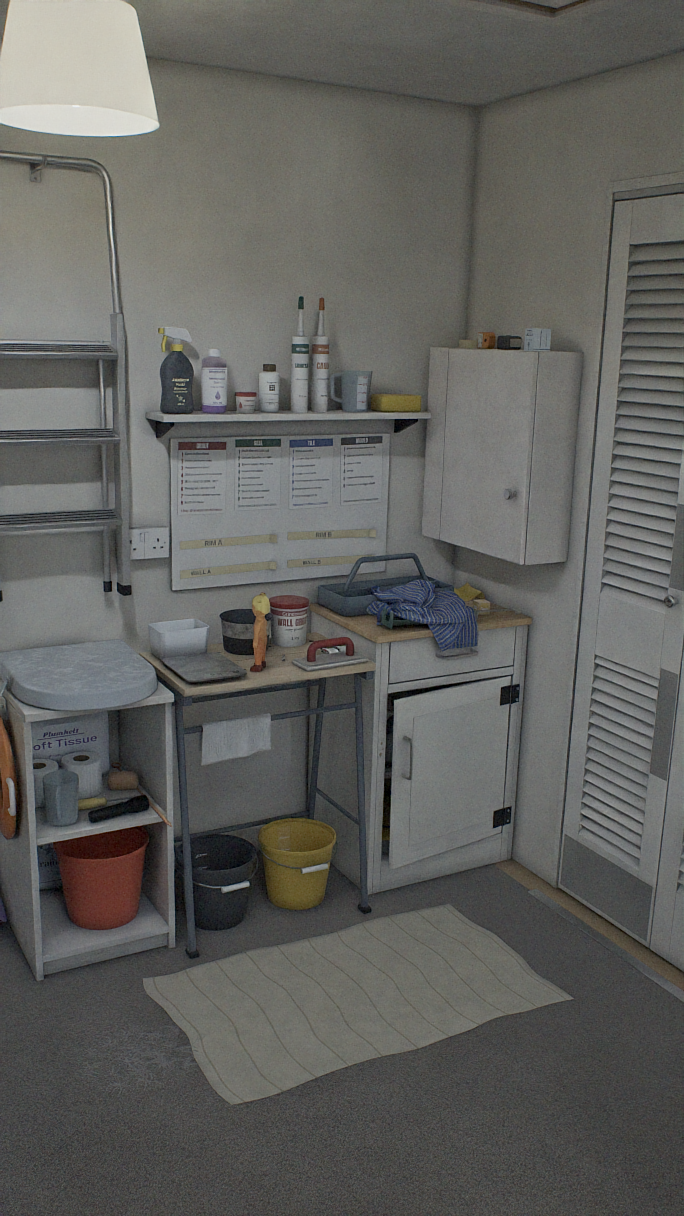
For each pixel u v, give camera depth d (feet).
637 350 9.405
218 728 9.496
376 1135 7.531
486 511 10.533
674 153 8.756
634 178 9.167
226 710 11.131
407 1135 7.539
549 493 10.121
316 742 11.032
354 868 10.990
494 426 10.291
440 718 10.586
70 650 9.751
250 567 10.841
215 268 10.007
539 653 10.926
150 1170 7.148
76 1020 8.701
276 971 9.460
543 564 10.736
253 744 9.695
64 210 9.247
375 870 10.787
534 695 11.062
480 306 11.220
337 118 10.239
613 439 9.708
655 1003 9.139
